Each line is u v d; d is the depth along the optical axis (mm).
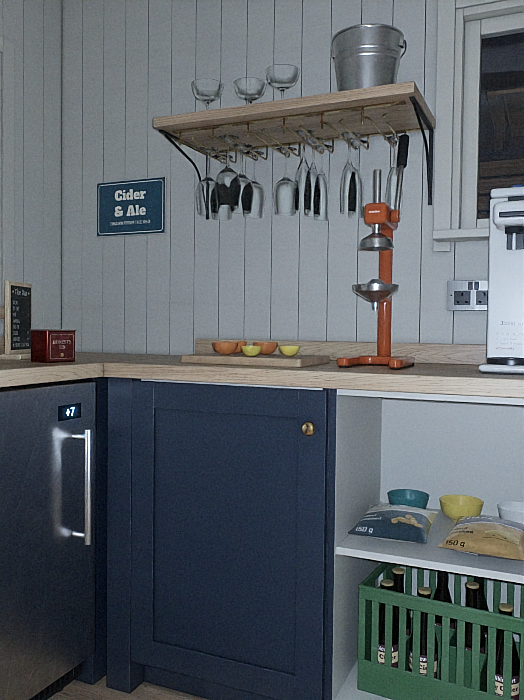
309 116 1801
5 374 1468
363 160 2007
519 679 1458
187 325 2275
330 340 2064
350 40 1746
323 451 1555
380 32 1727
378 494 1969
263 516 1632
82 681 1858
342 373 1511
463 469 1890
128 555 1792
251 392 1629
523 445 1823
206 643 1708
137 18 2329
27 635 1577
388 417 1976
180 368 1687
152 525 1758
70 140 2463
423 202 1936
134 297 2363
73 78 2451
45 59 2392
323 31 2049
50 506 1640
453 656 1625
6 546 1509
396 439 1968
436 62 1911
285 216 2116
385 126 1895
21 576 1554
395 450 1970
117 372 1769
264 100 2136
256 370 1599
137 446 1772
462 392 1402
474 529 1535
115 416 1799
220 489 1680
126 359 1960
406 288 1963
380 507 1709
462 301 1864
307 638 1583
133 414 1775
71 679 1804
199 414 1700
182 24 2255
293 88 2094
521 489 1827
